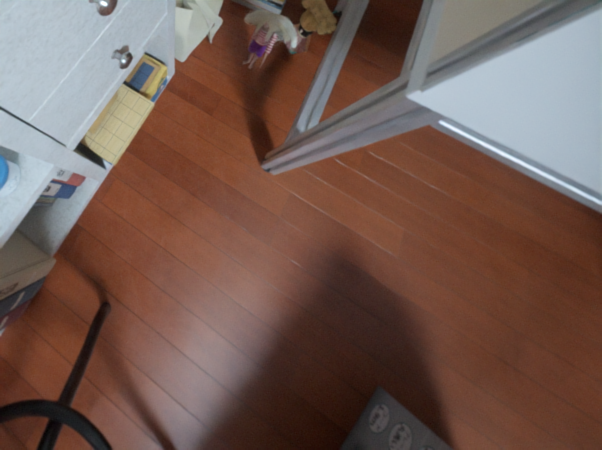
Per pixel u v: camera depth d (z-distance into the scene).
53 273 0.817
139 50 0.652
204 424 0.691
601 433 0.685
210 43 1.127
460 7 0.351
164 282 0.808
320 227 0.864
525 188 0.908
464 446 0.676
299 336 0.759
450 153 0.953
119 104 0.818
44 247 0.813
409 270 0.819
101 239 0.851
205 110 1.014
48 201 0.817
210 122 0.997
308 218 0.874
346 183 0.915
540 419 0.694
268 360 0.739
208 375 0.727
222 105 1.022
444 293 0.797
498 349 0.748
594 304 0.786
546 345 0.751
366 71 1.076
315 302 0.789
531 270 0.819
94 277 0.813
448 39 0.332
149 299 0.792
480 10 0.349
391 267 0.822
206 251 0.838
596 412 0.699
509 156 0.330
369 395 0.712
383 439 0.623
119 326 0.768
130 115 0.804
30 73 0.364
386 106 0.378
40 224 0.837
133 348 0.749
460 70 0.264
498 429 0.687
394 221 0.870
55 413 0.484
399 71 1.076
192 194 0.902
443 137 0.974
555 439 0.680
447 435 0.683
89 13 0.414
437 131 0.983
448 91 0.284
